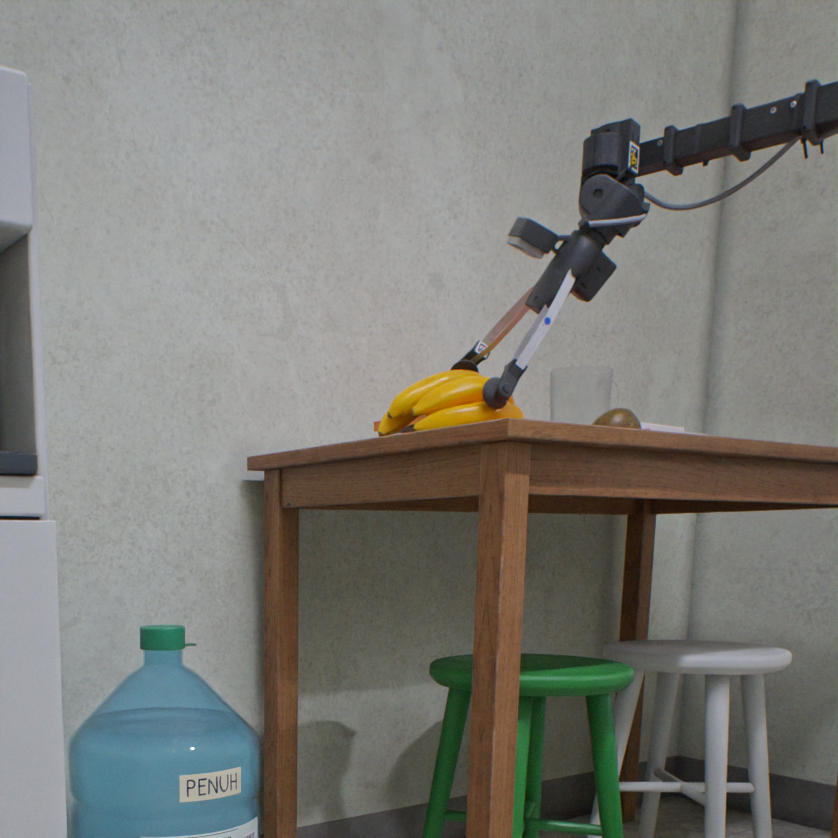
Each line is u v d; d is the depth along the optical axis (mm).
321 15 1539
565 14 1804
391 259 1681
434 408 1271
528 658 1556
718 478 1363
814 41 1929
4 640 989
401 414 1302
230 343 1542
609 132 1187
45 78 1332
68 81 1349
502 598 1166
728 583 2191
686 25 1978
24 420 1019
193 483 1545
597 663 1485
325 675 1743
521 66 1768
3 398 1065
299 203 1570
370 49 1596
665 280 2061
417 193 1689
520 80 1772
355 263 1644
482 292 1800
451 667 1448
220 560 1593
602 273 1232
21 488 975
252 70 1492
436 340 1760
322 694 1746
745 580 2157
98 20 1358
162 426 1502
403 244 1690
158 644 1303
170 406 1504
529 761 1621
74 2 1337
